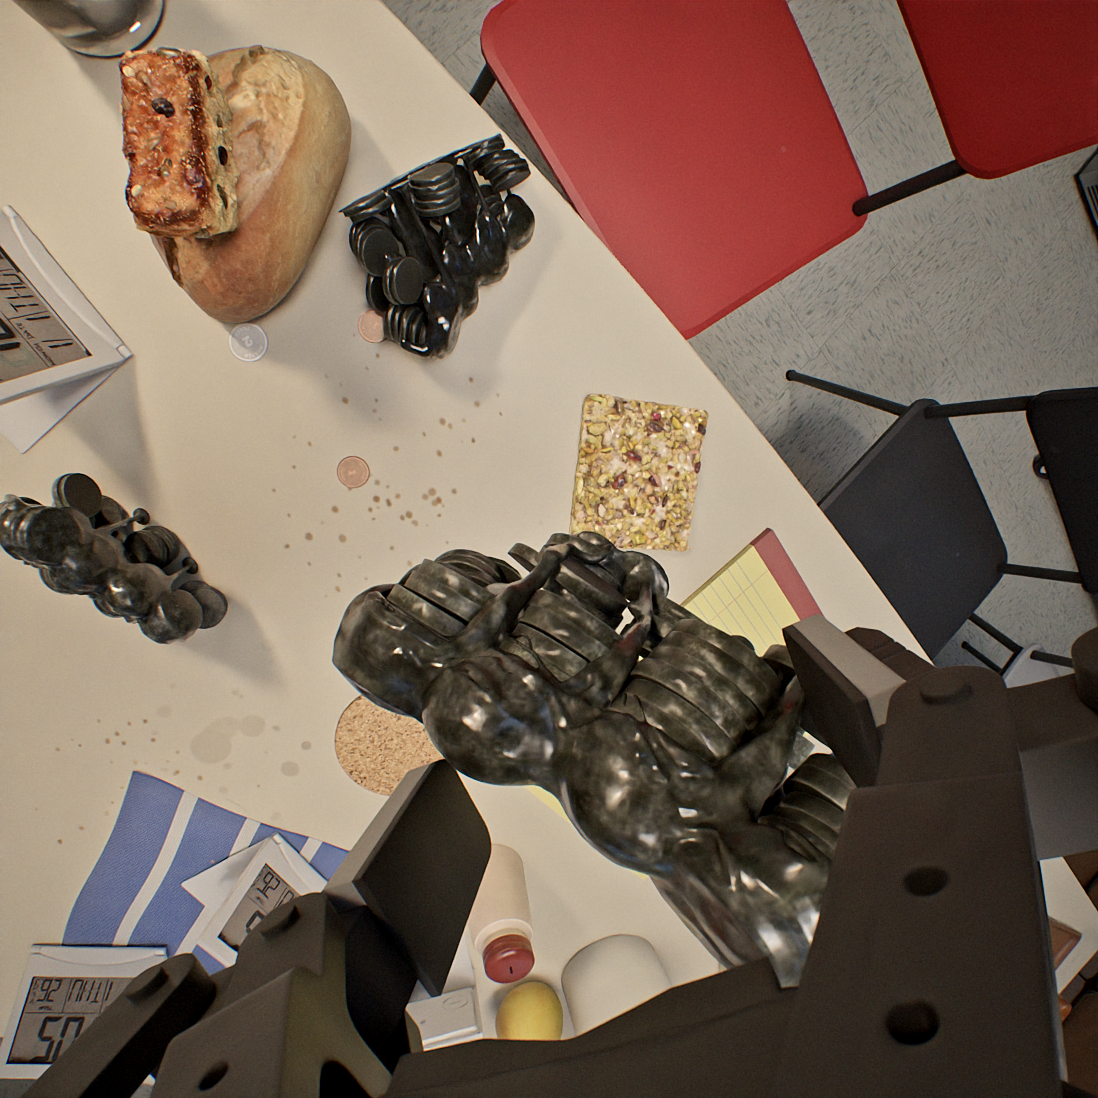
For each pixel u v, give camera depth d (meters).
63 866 0.359
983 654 1.799
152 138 0.186
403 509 0.380
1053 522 1.742
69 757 0.342
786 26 0.619
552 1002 0.519
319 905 0.064
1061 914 1.007
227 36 0.261
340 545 0.372
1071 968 1.156
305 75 0.240
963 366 1.425
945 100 0.536
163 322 0.296
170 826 0.381
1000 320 1.426
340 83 0.289
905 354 1.350
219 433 0.326
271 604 0.366
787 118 0.657
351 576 0.380
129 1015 0.053
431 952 0.076
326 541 0.368
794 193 0.691
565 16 0.542
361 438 0.357
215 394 0.319
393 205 0.283
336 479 0.359
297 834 0.417
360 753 0.412
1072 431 0.685
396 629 0.100
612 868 0.538
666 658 0.102
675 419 0.417
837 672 0.073
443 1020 0.456
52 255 0.264
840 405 1.328
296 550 0.363
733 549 0.477
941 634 1.029
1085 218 1.433
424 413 0.366
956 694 0.054
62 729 0.336
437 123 0.314
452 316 0.318
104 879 0.372
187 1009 0.056
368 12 0.281
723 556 0.476
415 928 0.075
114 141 0.258
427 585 0.113
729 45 0.606
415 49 0.296
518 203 0.318
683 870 0.081
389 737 0.417
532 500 0.409
